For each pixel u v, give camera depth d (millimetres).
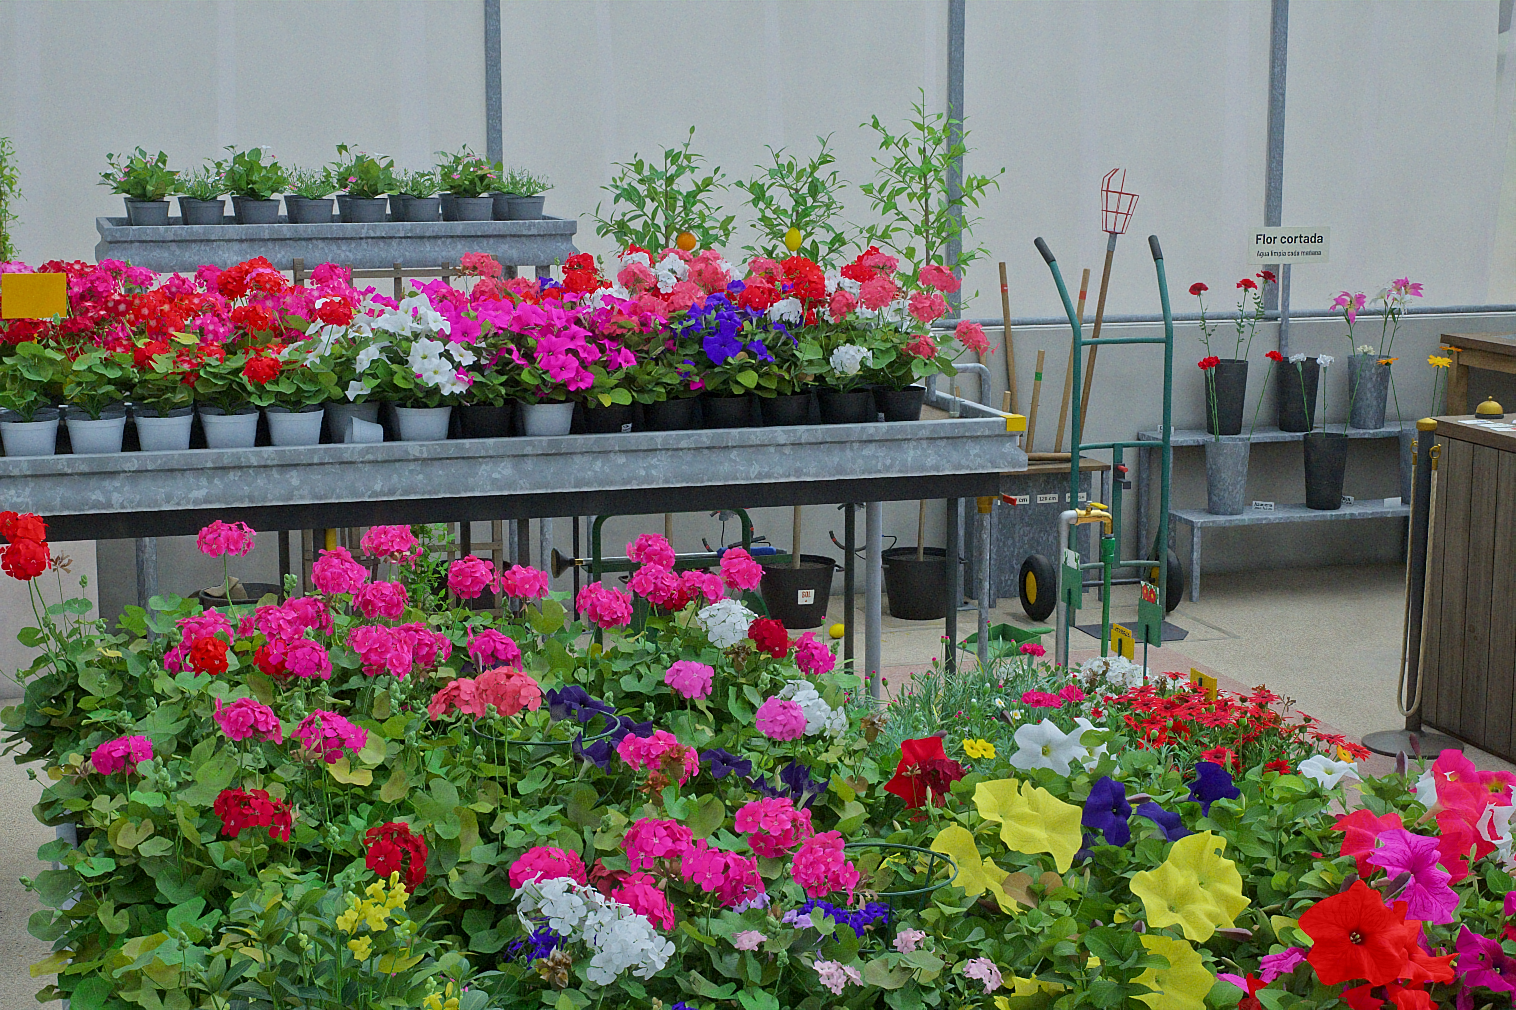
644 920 2656
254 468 5432
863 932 2972
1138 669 4484
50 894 2937
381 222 7883
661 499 5714
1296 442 9621
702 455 5718
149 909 3052
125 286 6065
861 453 5825
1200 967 2821
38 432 5328
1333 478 9203
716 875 2792
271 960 2454
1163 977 2820
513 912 3116
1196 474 9520
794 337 5959
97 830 3248
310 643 3487
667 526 8504
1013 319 9273
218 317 5873
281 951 2451
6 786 6660
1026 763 3667
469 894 3059
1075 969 2822
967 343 5906
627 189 8160
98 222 7935
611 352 5650
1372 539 9783
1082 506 9167
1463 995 2870
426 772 3308
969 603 9038
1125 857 3260
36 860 6020
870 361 5735
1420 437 6911
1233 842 3288
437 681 3959
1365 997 2712
